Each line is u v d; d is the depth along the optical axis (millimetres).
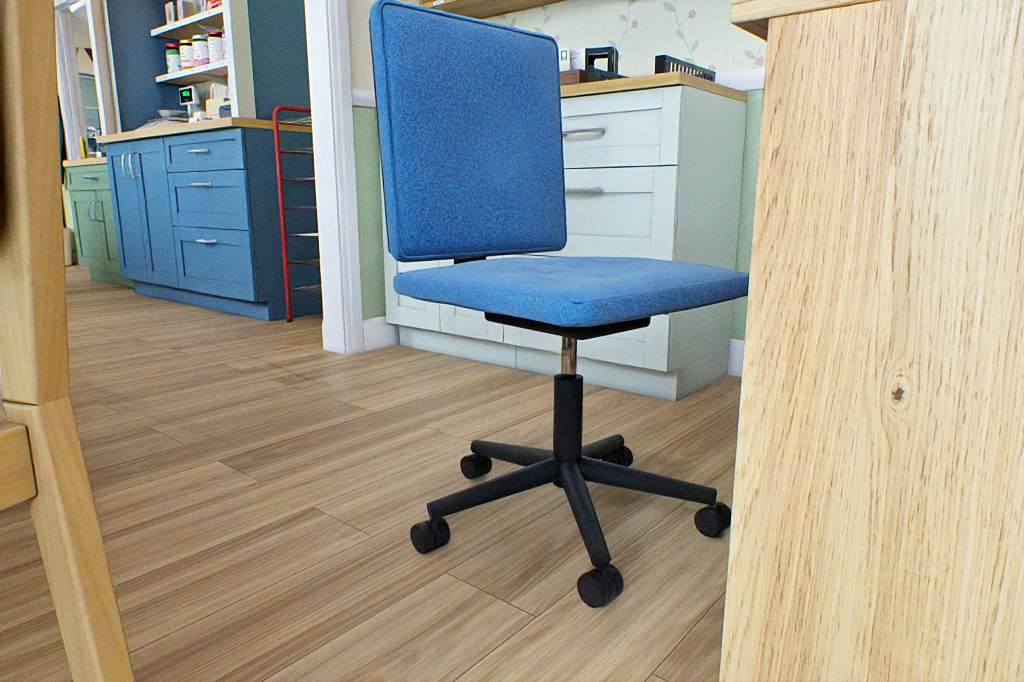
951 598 491
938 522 489
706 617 944
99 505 1286
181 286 3570
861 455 515
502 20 2604
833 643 553
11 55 455
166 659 858
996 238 440
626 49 2296
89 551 554
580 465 1191
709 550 1123
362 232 2509
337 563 1083
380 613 953
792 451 548
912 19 450
